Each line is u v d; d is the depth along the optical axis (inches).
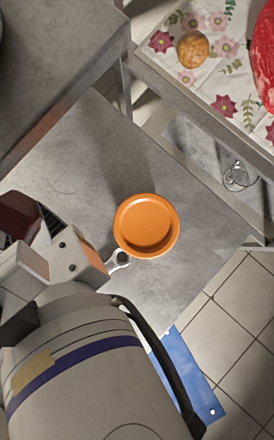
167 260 21.28
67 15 6.92
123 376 6.29
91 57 6.84
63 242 9.81
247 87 20.54
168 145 35.58
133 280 21.17
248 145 20.35
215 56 20.73
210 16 20.99
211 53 20.76
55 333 6.81
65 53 6.84
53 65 6.81
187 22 20.96
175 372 7.68
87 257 9.15
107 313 7.67
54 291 8.33
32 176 21.82
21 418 5.99
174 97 20.65
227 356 53.40
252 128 20.29
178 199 21.64
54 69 6.81
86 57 6.83
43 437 5.51
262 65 19.98
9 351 7.25
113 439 5.29
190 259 21.27
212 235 21.41
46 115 6.87
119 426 5.46
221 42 20.82
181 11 21.03
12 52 6.84
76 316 7.18
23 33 6.88
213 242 21.37
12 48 6.85
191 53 18.89
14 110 6.73
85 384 5.97
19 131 6.69
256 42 20.14
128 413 5.69
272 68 19.94
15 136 6.68
